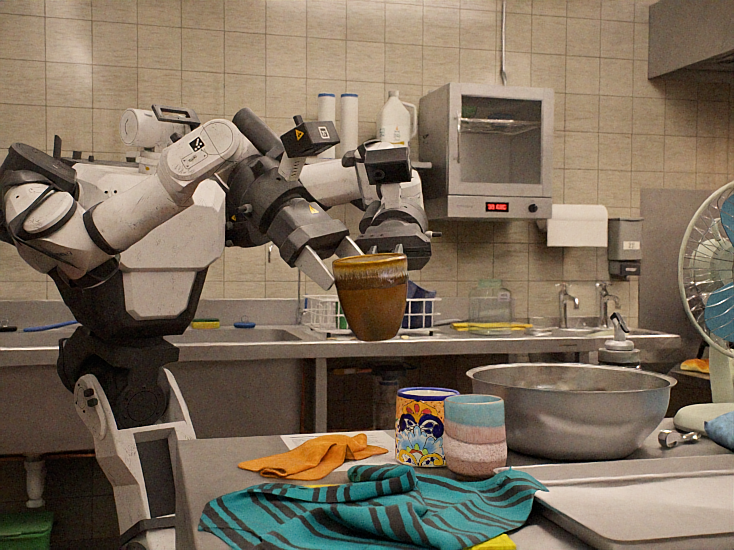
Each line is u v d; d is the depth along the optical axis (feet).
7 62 9.777
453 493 3.290
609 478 3.587
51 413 8.117
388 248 4.178
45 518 8.545
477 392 4.122
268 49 10.513
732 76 12.119
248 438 4.389
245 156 3.926
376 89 10.868
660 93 11.886
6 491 9.880
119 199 3.954
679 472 3.682
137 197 3.941
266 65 10.511
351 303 3.643
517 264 11.411
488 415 3.522
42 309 9.876
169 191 3.922
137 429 5.163
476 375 4.393
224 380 8.506
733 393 4.804
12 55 9.789
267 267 10.571
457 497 3.257
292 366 8.675
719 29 10.383
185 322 5.335
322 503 3.180
